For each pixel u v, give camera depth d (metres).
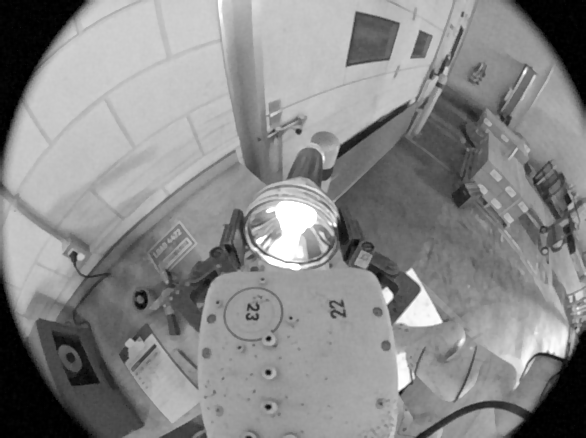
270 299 0.092
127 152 0.430
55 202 0.263
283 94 0.678
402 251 1.621
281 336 0.076
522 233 1.821
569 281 1.282
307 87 0.738
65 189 0.285
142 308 0.501
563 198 1.946
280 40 0.473
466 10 1.290
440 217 1.839
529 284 1.408
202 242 0.652
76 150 0.271
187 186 0.700
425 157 2.283
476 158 2.124
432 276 1.521
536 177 2.574
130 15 0.158
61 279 0.346
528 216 2.018
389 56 0.973
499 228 1.829
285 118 0.792
